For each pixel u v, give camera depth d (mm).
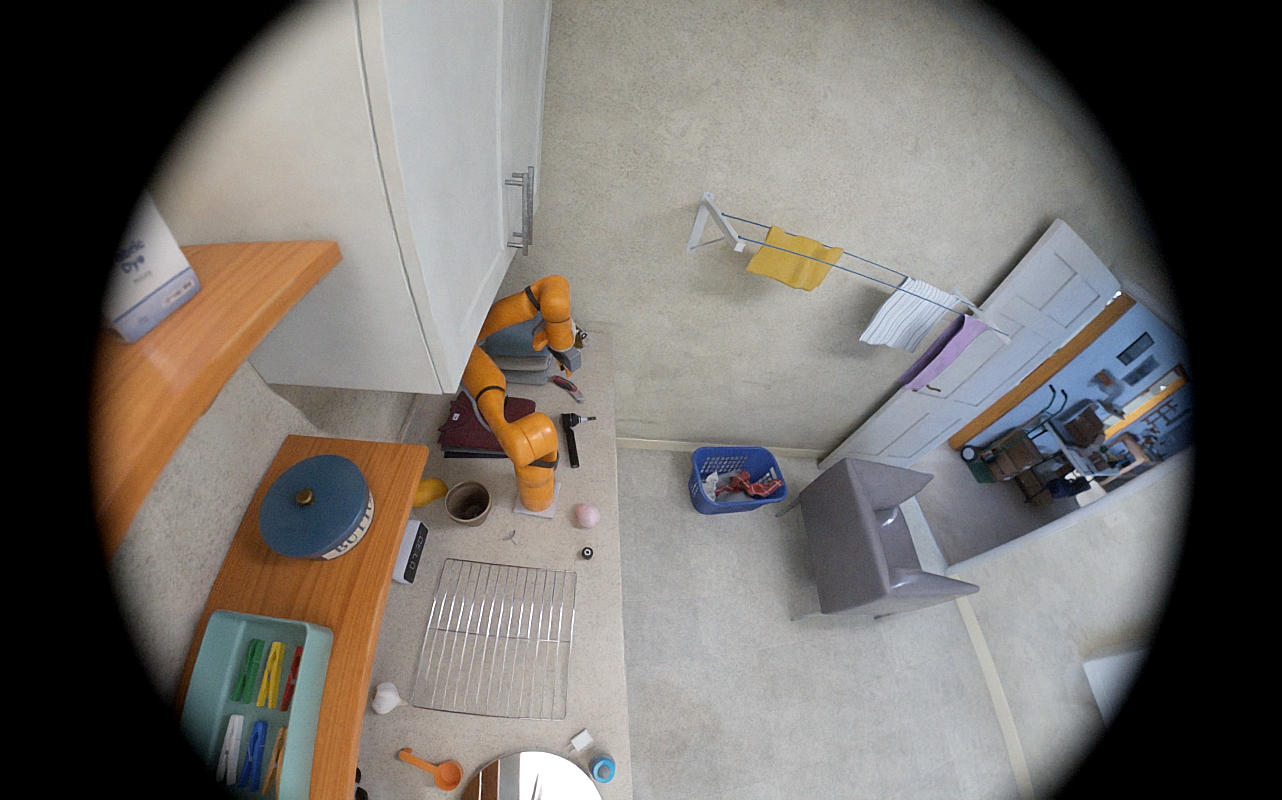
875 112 782
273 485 340
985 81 647
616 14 603
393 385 422
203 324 150
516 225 706
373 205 242
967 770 1255
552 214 1030
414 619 654
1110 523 1132
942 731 1398
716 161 927
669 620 1598
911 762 1284
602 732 606
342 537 336
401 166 224
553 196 982
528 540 832
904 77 689
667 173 952
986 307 1273
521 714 595
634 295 1316
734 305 1383
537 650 670
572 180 948
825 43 646
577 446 1042
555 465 740
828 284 1310
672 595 1681
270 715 234
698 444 2233
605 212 1042
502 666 645
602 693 656
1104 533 1156
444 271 375
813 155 905
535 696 623
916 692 1535
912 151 865
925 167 902
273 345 337
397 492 434
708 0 581
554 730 590
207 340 145
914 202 1009
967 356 1544
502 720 580
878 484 1558
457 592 715
